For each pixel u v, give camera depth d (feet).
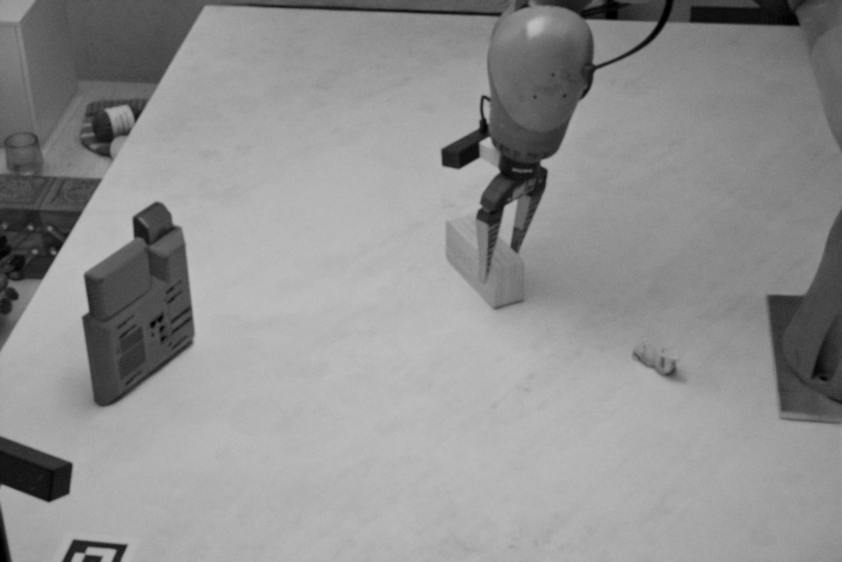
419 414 6.452
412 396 6.556
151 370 6.662
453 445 6.279
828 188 7.962
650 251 7.486
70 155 10.991
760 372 6.660
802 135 8.446
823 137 8.422
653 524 5.871
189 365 6.768
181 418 6.457
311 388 6.614
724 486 6.047
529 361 6.751
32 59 10.811
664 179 8.070
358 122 8.668
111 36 12.698
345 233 7.673
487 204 6.702
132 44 12.712
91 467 6.204
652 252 7.478
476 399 6.531
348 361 6.773
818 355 6.467
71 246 7.612
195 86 9.082
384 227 7.714
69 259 7.512
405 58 9.358
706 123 8.584
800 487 6.037
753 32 9.575
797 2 5.950
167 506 6.000
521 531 5.849
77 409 6.521
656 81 9.034
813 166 8.157
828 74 5.870
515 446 6.268
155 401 6.557
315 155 8.353
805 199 7.874
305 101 8.897
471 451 6.246
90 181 9.619
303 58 9.381
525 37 6.263
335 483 6.095
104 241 7.646
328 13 9.940
